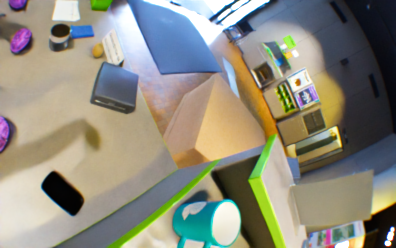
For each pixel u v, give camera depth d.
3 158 0.157
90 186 0.315
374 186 1.663
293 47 4.202
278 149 0.334
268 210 0.218
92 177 0.329
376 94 2.667
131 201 0.381
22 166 0.196
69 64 0.372
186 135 1.193
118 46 0.465
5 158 0.162
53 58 0.330
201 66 2.597
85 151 0.342
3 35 0.174
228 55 3.977
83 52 0.420
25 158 0.209
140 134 0.489
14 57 0.219
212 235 0.180
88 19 0.465
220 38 4.177
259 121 3.697
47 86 0.303
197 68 2.472
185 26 2.846
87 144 0.353
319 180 3.909
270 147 0.307
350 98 3.396
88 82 0.410
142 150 0.472
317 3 3.144
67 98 0.345
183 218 0.229
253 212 0.347
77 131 0.343
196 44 2.829
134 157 0.443
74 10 0.413
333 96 3.785
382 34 1.514
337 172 3.545
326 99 3.964
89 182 0.318
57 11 0.350
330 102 3.895
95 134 0.380
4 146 0.155
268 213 0.219
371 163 2.506
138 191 0.406
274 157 0.293
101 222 0.283
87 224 0.263
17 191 0.162
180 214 0.241
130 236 0.190
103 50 0.486
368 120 3.044
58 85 0.331
